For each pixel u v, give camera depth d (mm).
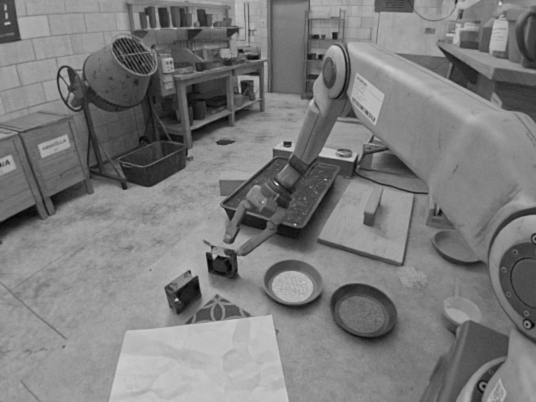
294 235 715
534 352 140
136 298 565
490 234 172
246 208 605
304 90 6467
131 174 2780
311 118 450
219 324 511
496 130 168
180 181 2890
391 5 2438
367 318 515
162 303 556
